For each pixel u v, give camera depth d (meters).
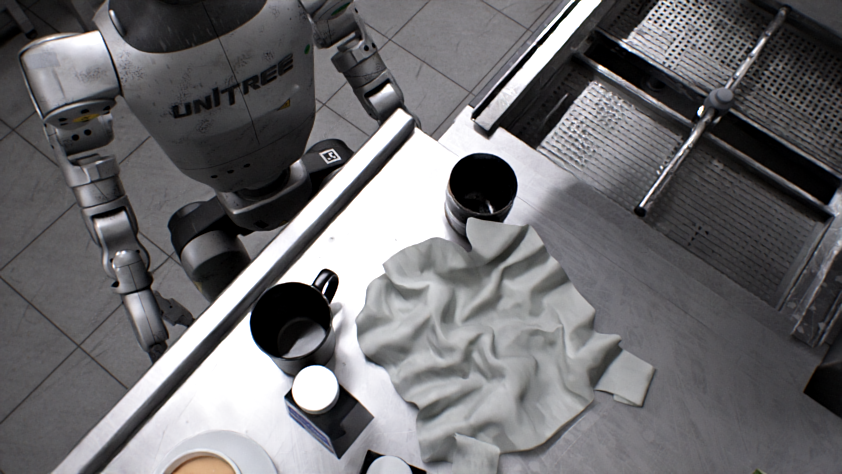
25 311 1.687
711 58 1.150
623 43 1.136
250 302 0.811
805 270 0.991
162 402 0.768
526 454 0.764
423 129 1.942
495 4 2.130
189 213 1.040
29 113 1.904
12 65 1.963
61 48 0.651
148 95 0.677
